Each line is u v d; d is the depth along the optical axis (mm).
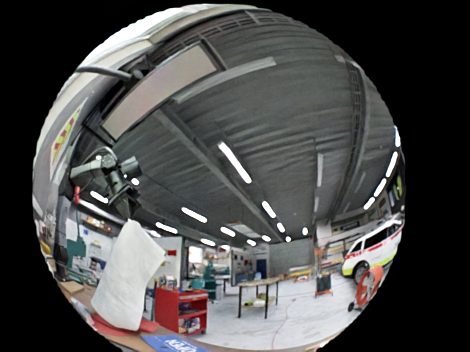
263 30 1174
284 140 3268
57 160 719
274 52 1556
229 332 1693
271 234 11362
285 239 12363
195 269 11926
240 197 5110
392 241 1148
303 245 11879
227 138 3274
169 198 6037
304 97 2188
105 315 174
